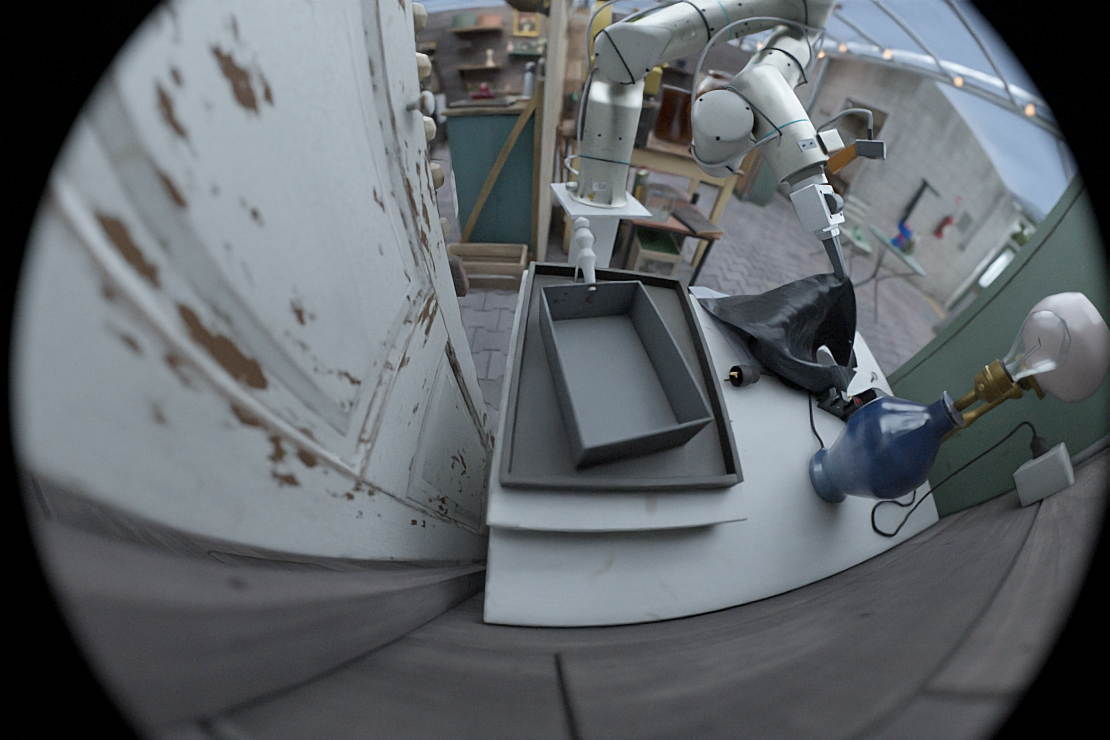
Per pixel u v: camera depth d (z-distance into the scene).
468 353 0.583
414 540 0.327
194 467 0.070
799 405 0.420
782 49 0.246
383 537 0.251
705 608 0.254
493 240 1.607
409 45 0.154
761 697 0.074
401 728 0.059
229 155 0.064
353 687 0.076
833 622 0.128
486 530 0.841
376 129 0.178
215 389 0.084
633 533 0.300
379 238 0.226
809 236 2.875
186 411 0.068
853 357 0.458
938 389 0.376
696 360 0.373
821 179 0.287
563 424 0.306
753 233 2.471
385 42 0.125
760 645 0.135
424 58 0.188
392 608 0.153
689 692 0.096
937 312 2.854
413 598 0.189
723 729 0.059
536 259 1.657
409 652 0.138
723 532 0.304
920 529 0.289
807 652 0.101
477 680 0.117
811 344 0.459
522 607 0.248
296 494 0.140
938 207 1.926
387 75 0.150
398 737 0.053
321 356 0.173
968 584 0.063
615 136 0.517
